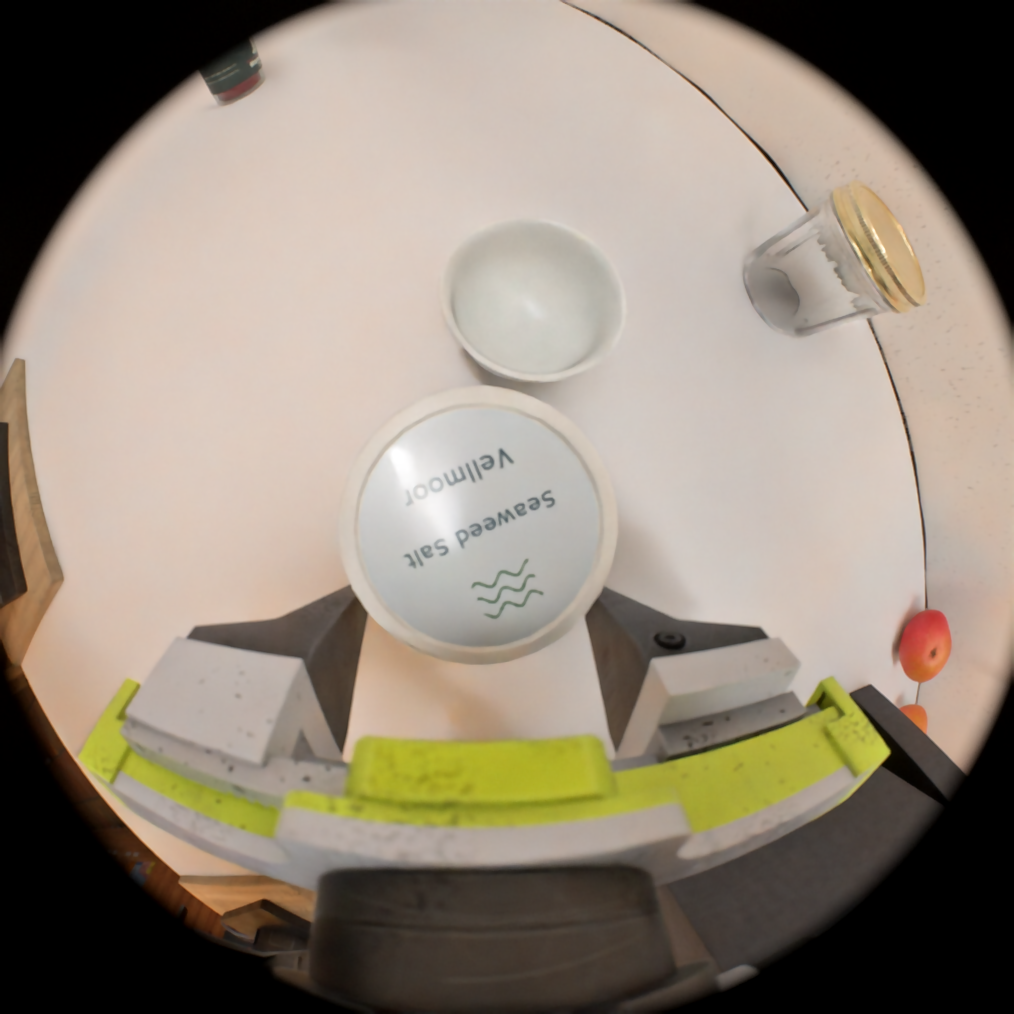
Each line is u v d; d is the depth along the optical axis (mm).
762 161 198
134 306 146
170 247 147
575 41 168
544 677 195
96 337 141
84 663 150
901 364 209
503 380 183
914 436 229
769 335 202
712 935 86
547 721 197
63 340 133
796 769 55
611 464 192
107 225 128
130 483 156
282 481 171
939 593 236
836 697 68
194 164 139
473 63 162
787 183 237
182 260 150
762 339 202
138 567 159
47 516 140
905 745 140
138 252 141
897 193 110
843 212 98
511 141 173
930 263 123
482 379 181
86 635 151
